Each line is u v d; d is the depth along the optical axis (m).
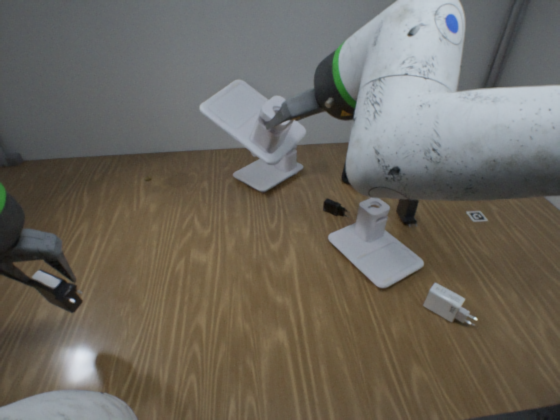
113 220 1.028
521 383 0.644
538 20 1.081
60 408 0.240
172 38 1.109
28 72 1.121
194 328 0.743
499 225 1.006
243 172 1.194
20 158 1.289
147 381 0.652
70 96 1.185
